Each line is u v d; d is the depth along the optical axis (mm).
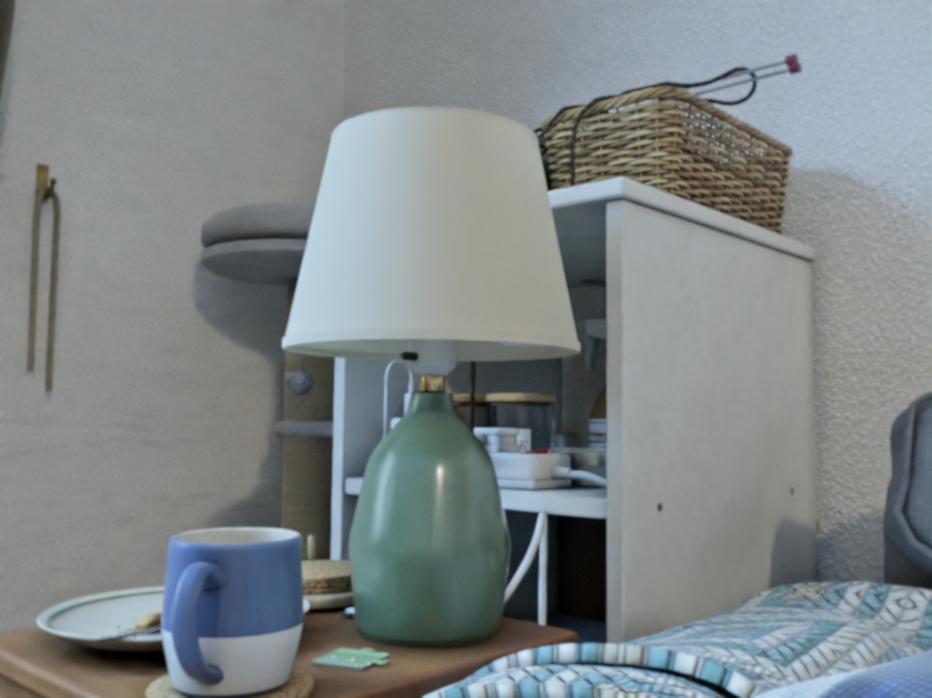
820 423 1111
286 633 540
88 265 1397
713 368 916
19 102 1332
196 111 1548
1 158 1310
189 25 1545
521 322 648
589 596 1291
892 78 1079
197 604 494
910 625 642
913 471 758
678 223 877
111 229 1427
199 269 1538
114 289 1426
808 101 1147
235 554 526
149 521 1452
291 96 1697
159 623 684
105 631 685
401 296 632
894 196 1069
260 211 1309
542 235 692
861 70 1105
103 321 1411
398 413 1112
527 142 708
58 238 1335
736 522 937
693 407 882
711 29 1247
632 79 1331
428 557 665
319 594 797
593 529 1294
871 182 1088
